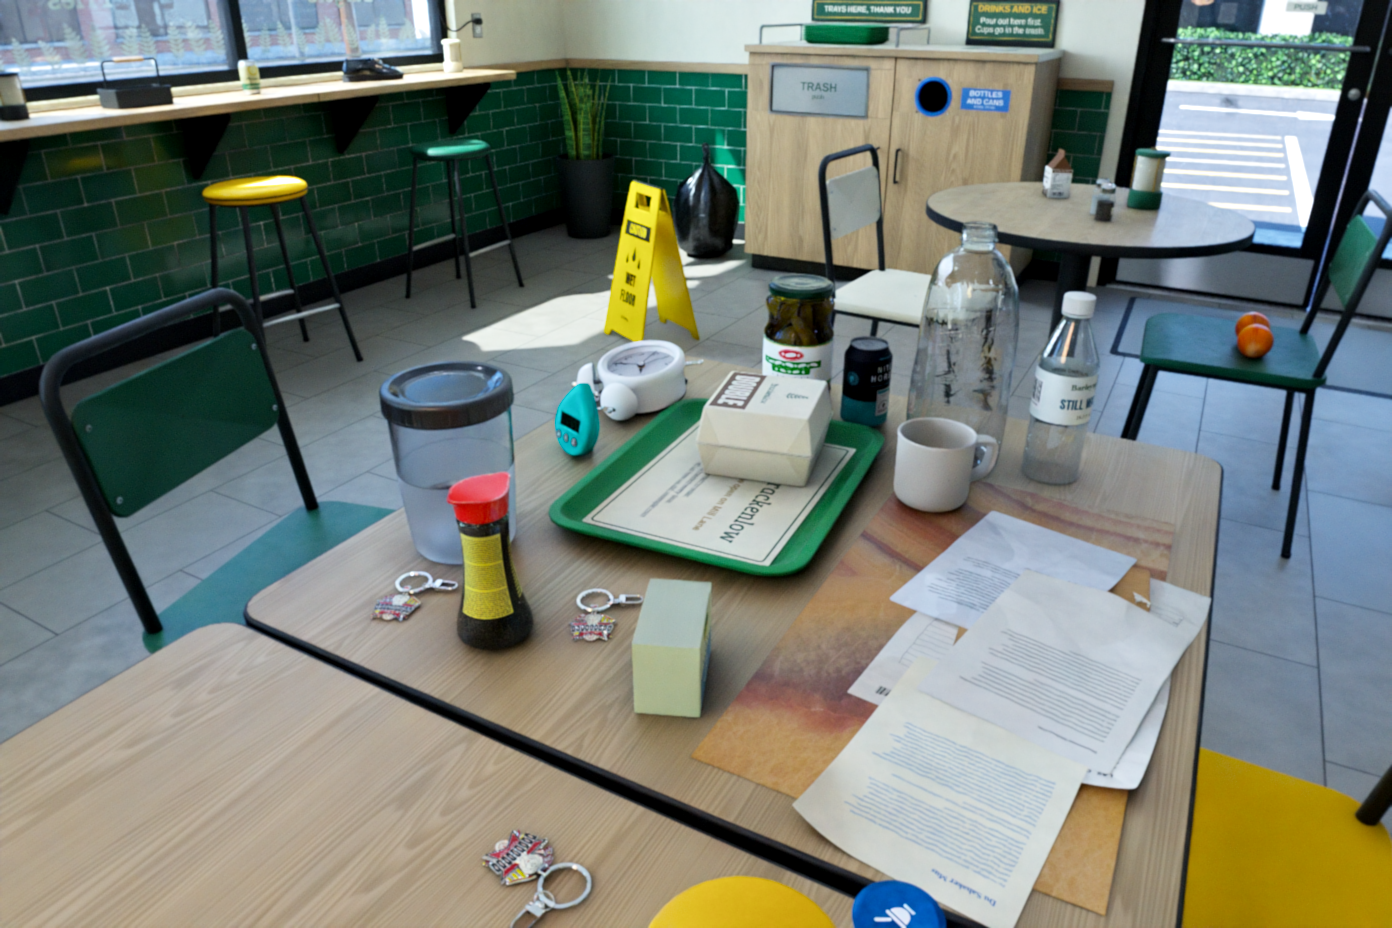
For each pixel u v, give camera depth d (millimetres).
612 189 5289
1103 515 960
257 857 574
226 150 3667
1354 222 2237
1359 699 1815
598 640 775
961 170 3997
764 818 606
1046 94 4018
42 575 2206
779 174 4405
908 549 901
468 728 681
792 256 4537
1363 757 1672
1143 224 2232
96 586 2166
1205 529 937
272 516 2468
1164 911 539
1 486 2615
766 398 1021
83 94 3201
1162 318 2531
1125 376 3402
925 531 932
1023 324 3941
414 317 4012
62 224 3185
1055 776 632
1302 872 907
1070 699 702
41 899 542
